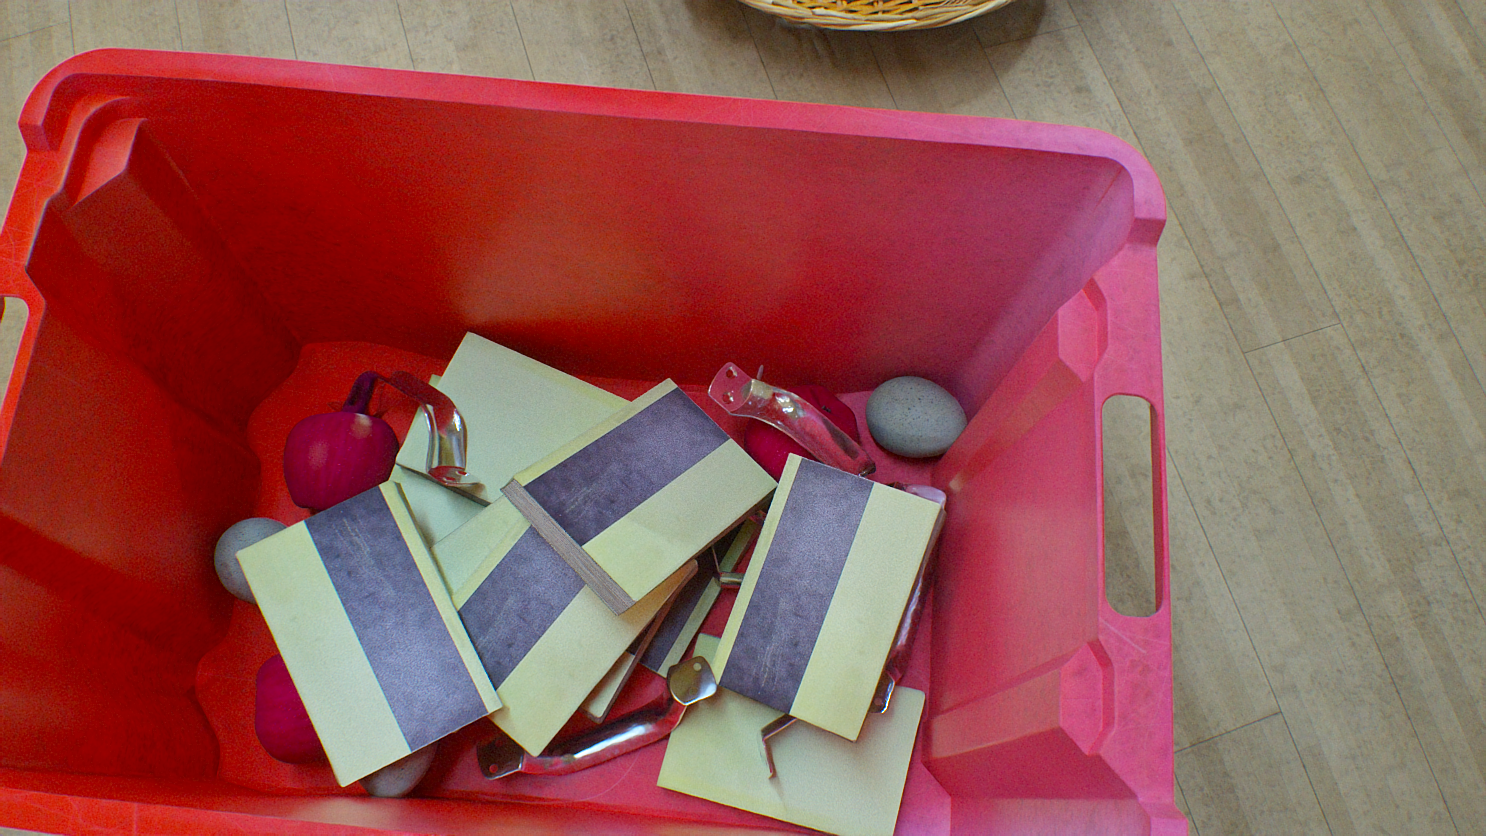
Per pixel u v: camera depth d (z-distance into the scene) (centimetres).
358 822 54.7
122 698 70.7
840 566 80.0
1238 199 101.2
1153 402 59.8
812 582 80.4
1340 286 98.9
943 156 63.9
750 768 82.0
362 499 77.4
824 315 81.3
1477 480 93.5
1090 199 66.5
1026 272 75.1
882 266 75.1
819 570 80.4
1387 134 104.2
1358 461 93.7
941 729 79.2
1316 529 91.7
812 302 79.7
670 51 104.0
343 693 74.0
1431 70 106.9
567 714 77.3
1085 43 106.0
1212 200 101.1
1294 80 105.7
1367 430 94.6
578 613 78.3
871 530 79.9
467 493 82.8
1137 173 62.4
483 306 83.8
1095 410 59.6
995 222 69.9
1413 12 109.1
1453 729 86.7
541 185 69.3
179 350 78.3
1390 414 95.1
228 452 83.3
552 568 78.7
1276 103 104.8
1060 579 62.0
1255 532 91.4
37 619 63.5
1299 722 86.6
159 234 69.8
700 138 63.8
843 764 82.3
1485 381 96.5
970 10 95.4
